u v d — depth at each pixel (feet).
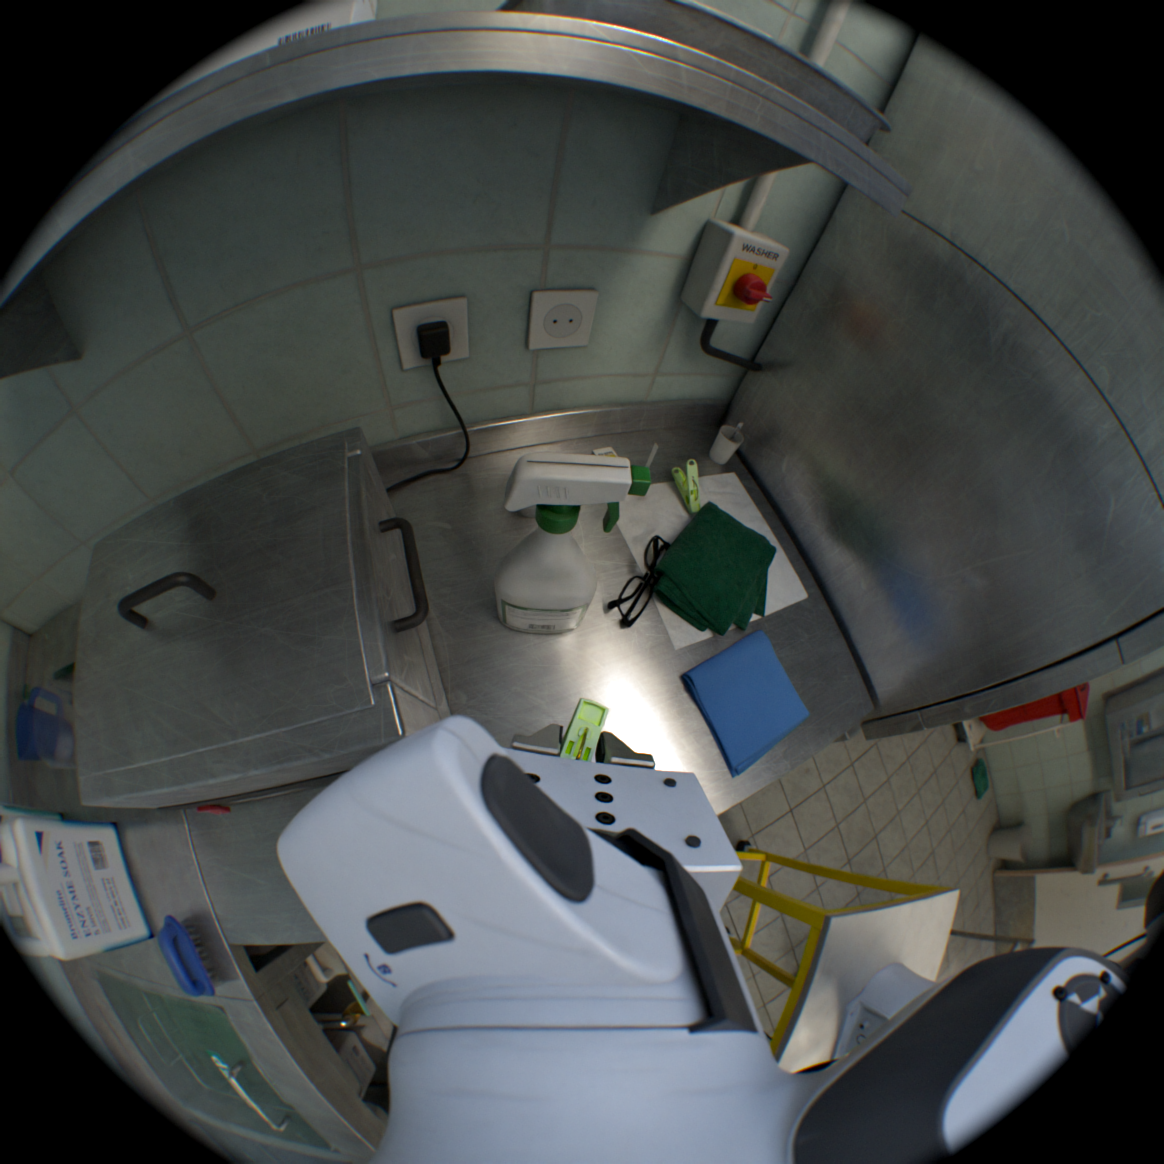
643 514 1.876
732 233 0.951
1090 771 2.442
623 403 1.925
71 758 0.742
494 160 0.653
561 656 1.530
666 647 1.618
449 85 0.352
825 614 1.840
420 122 0.448
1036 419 0.625
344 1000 2.025
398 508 1.676
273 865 0.981
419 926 0.168
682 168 0.721
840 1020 0.921
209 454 1.114
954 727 5.113
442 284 1.028
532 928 0.166
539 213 0.884
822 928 1.201
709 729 1.502
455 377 1.437
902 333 0.996
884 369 1.156
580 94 0.472
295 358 1.010
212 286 0.581
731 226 0.980
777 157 0.462
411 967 0.169
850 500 1.586
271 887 0.938
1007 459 0.797
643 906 0.211
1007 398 0.706
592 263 1.134
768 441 1.968
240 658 0.606
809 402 1.606
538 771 0.547
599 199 0.878
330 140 0.381
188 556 0.655
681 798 0.524
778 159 0.464
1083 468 0.501
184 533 0.674
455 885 0.175
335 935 0.182
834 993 1.004
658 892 0.233
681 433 2.190
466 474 1.811
